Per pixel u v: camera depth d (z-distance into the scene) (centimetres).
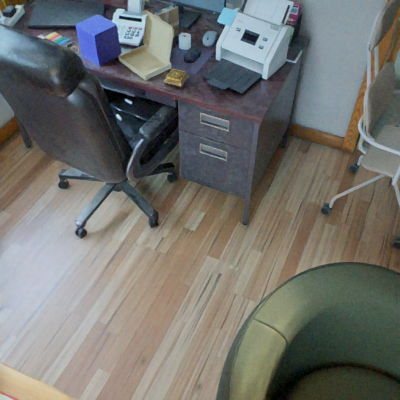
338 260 255.4
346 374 172.7
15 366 213.4
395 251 260.5
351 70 275.4
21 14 264.7
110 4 278.8
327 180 295.2
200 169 253.7
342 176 297.9
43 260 250.4
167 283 242.9
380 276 162.6
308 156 309.3
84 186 286.3
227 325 228.4
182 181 291.2
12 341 221.0
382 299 158.4
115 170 218.8
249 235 264.9
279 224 270.7
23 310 231.3
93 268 247.8
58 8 269.0
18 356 216.4
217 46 237.2
